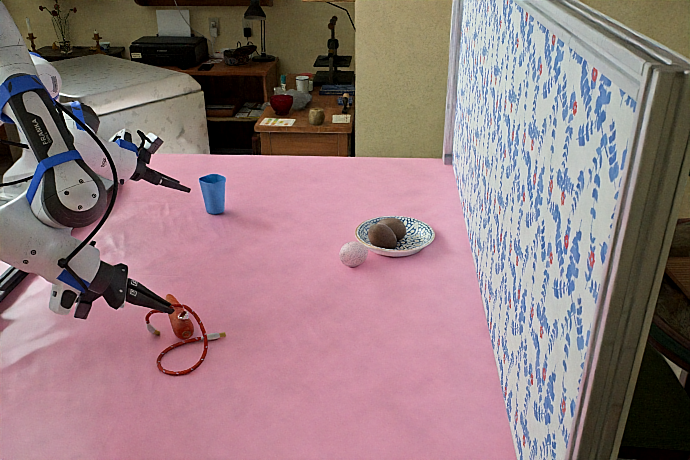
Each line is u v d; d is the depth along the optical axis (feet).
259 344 4.152
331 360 4.001
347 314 4.449
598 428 1.922
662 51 1.612
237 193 6.336
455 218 5.798
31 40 13.594
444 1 8.652
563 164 2.547
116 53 13.988
